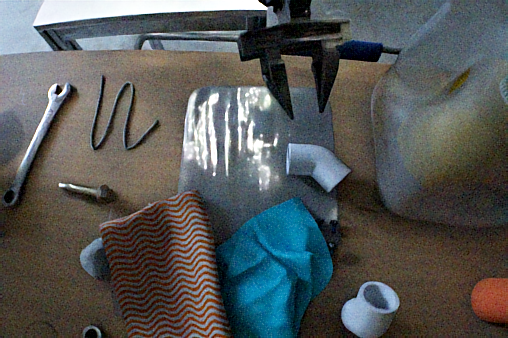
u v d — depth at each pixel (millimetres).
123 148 437
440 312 350
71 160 432
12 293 367
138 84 475
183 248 371
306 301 346
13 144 445
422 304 354
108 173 424
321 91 376
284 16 342
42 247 389
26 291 368
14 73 496
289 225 383
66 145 441
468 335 338
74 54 503
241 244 362
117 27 532
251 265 358
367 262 375
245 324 338
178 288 364
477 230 383
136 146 437
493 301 311
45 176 425
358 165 419
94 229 396
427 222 390
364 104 453
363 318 290
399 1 1667
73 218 402
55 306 362
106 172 424
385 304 309
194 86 471
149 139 441
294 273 349
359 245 382
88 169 427
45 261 382
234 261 360
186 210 383
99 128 449
